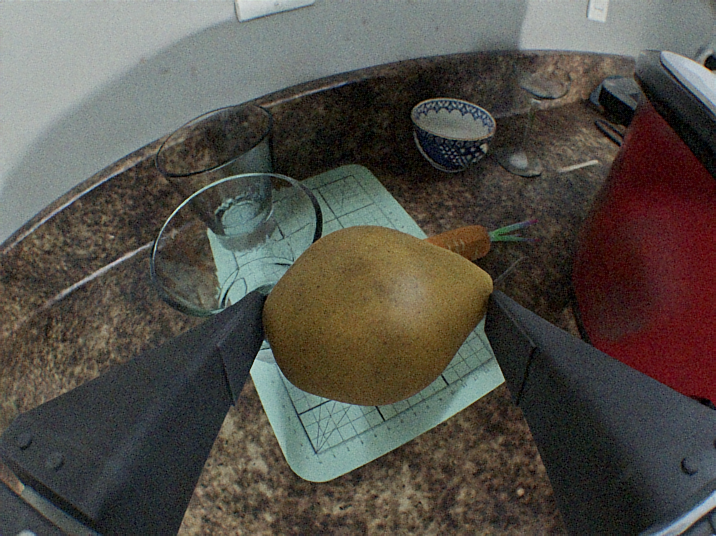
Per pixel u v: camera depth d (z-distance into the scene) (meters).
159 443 0.052
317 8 0.245
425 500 0.181
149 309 0.274
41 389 0.220
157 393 0.059
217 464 0.198
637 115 0.137
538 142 0.395
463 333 0.110
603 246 0.179
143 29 0.183
